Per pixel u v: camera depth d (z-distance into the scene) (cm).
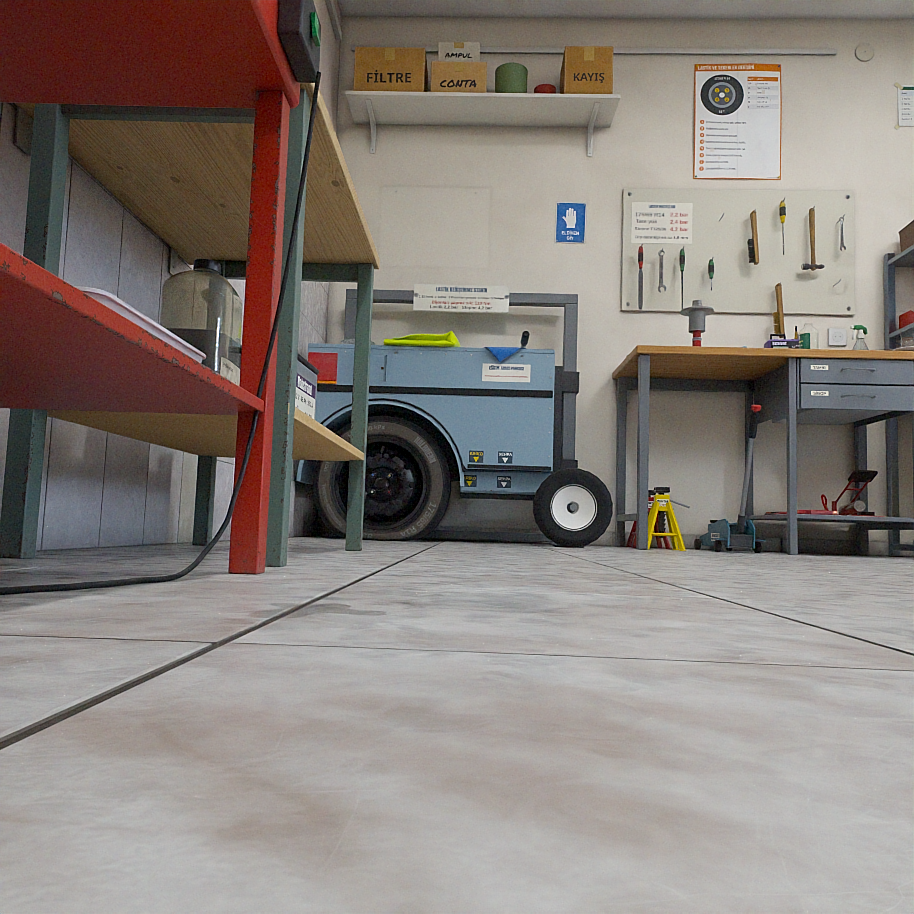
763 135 371.4
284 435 108.0
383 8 378.0
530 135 375.7
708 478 357.2
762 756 22.5
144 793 17.8
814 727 26.2
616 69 377.4
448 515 359.4
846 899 13.8
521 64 359.6
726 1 366.0
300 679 31.0
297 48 90.5
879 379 305.4
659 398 361.5
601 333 365.3
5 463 108.9
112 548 150.8
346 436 309.2
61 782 18.4
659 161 372.3
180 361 66.0
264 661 34.8
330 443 145.7
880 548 351.1
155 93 97.7
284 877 13.8
